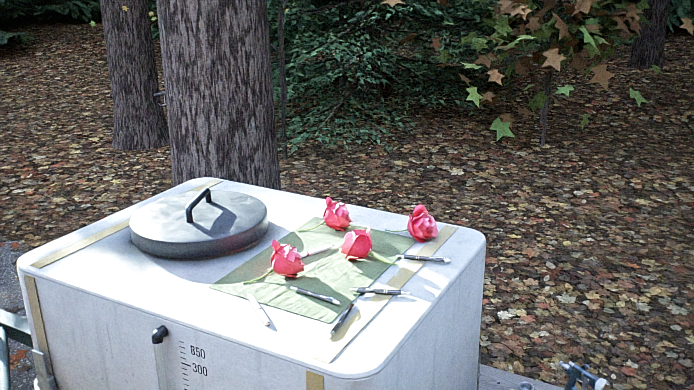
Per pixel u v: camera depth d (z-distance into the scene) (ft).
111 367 5.098
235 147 10.278
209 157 10.191
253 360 4.270
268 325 4.432
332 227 5.808
